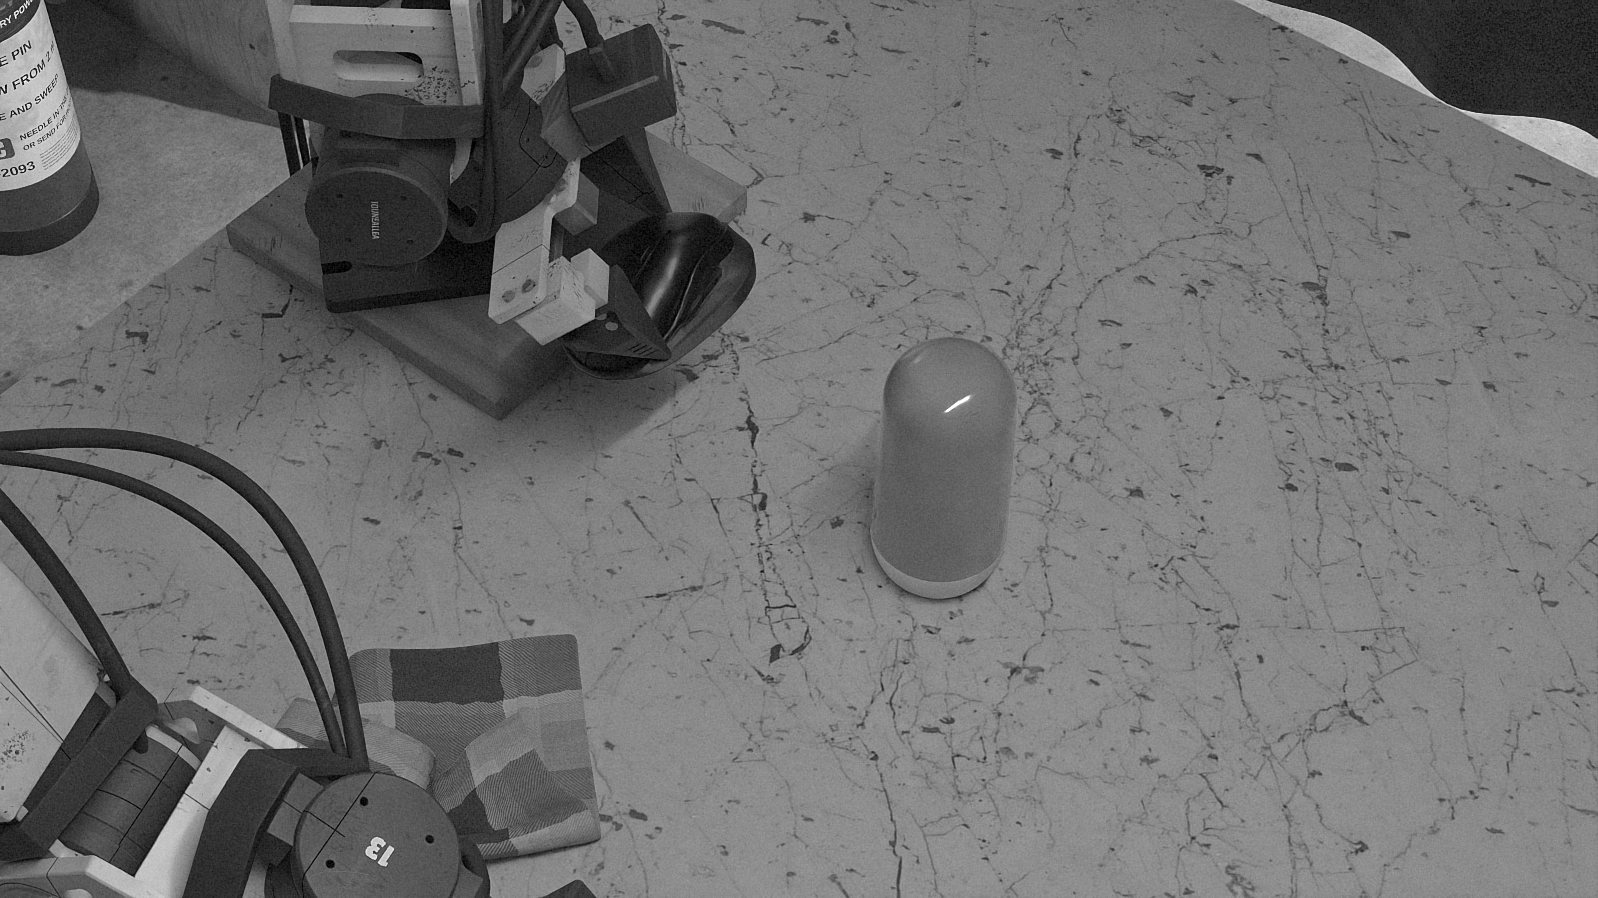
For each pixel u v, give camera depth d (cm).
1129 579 120.4
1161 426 126.5
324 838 82.8
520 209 110.1
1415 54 142.6
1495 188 137.6
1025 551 121.4
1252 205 136.6
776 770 113.4
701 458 124.9
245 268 133.0
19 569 120.2
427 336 127.9
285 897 83.9
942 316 131.2
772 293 132.1
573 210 109.6
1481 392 128.1
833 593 119.7
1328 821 111.9
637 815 111.8
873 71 143.2
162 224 239.6
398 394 127.5
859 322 130.9
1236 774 113.4
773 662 117.1
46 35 223.9
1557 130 249.4
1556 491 124.0
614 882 109.7
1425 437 126.2
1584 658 117.6
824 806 112.2
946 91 142.2
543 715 114.9
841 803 112.3
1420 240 135.0
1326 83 142.9
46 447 85.1
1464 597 119.8
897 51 144.3
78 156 234.8
